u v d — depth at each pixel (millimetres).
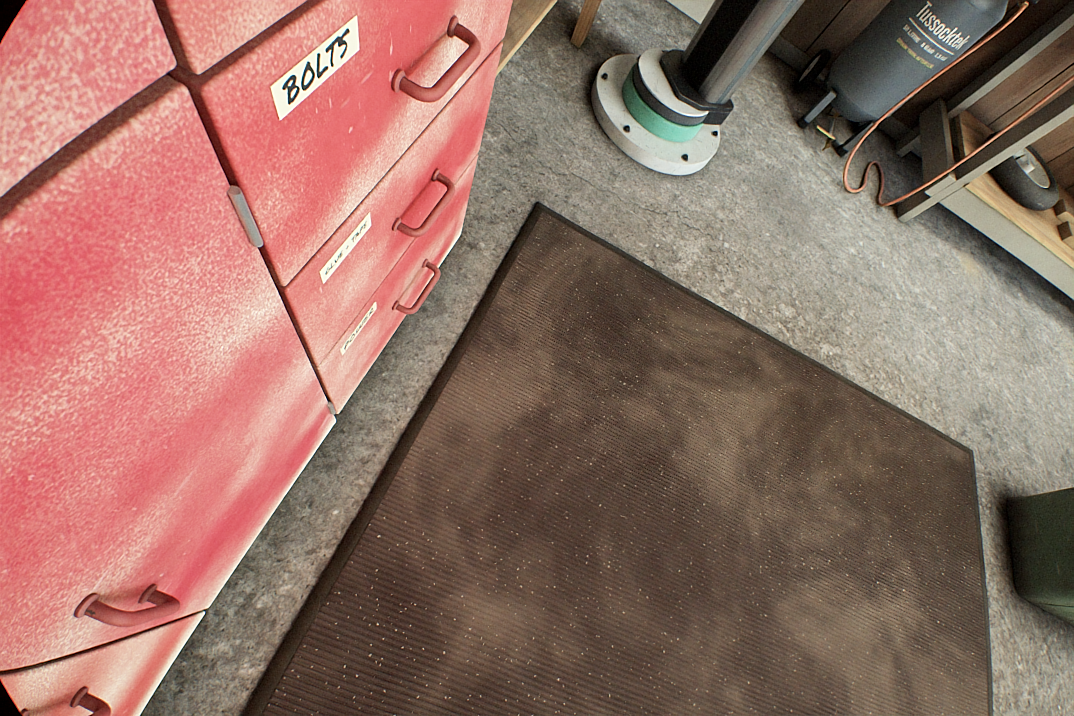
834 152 1854
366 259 496
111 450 264
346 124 327
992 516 1359
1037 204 1679
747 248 1431
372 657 709
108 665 391
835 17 1813
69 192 169
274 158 272
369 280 539
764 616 971
